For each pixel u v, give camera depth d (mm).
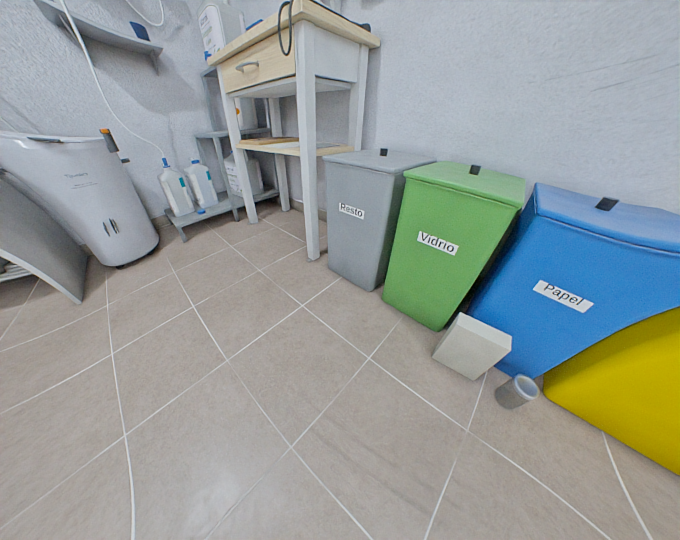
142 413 447
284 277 902
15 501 335
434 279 588
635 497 354
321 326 704
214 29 799
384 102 741
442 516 330
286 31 487
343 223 736
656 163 389
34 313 672
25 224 668
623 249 279
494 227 413
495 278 485
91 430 405
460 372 568
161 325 672
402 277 671
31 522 318
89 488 338
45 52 691
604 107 396
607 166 431
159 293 798
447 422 470
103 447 383
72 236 930
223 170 1113
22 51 671
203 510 324
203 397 500
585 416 440
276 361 597
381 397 524
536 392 428
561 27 386
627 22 351
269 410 489
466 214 441
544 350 448
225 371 563
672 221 317
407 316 745
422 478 381
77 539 301
